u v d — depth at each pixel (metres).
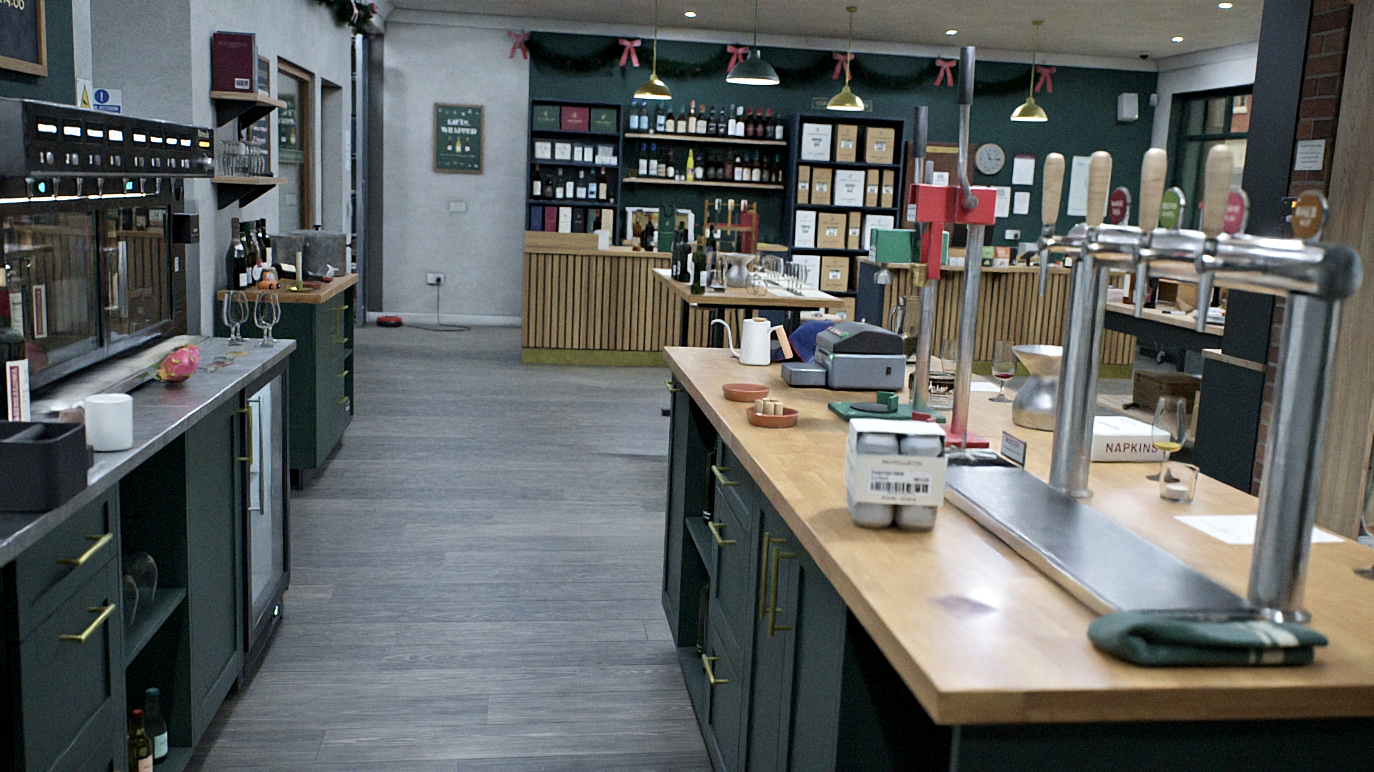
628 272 9.494
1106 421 2.496
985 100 12.043
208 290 5.178
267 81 6.193
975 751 1.277
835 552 1.704
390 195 11.409
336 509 5.168
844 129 11.506
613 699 3.405
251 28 5.857
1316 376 1.453
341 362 6.105
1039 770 1.291
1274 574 1.499
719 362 3.497
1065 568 1.596
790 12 10.134
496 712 3.286
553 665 3.622
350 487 5.537
